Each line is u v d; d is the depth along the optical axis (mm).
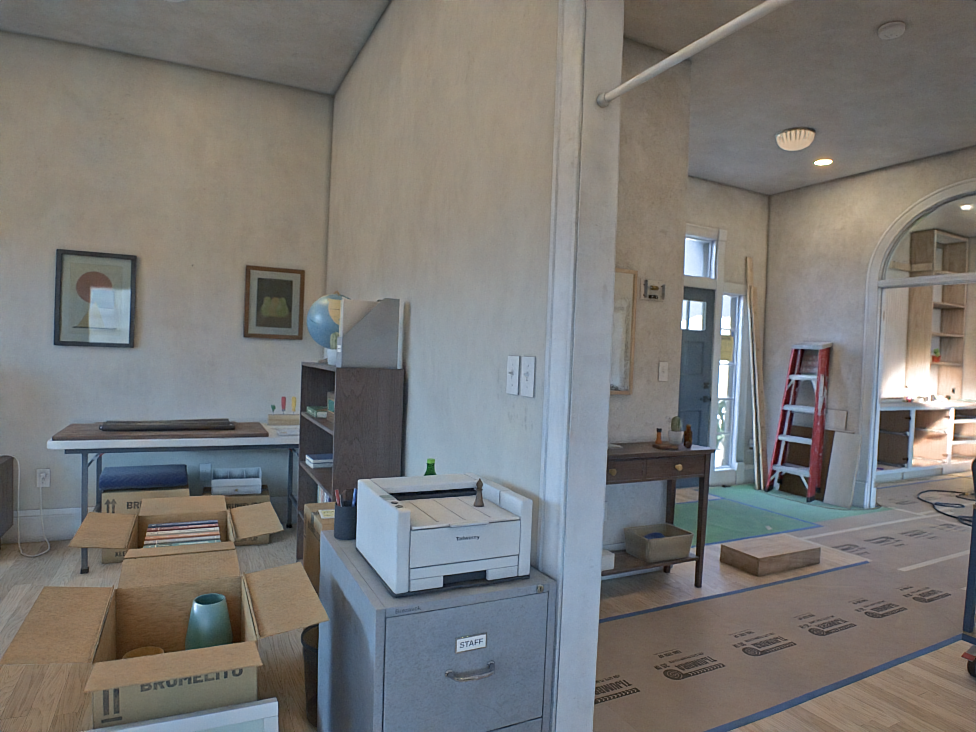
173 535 2068
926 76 3607
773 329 6376
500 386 1890
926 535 4551
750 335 6234
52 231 3617
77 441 3088
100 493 3685
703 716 2121
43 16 3294
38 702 1999
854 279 5576
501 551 1485
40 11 3241
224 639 1525
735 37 3326
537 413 1687
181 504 2320
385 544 1433
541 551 1614
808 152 5077
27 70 3514
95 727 1158
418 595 1393
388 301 2638
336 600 1648
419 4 2693
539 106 1715
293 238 4270
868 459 5405
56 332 3626
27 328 3579
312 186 4313
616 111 1565
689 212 5935
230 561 1728
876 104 4056
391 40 3074
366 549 1584
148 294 3873
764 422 6162
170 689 1219
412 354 2641
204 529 2156
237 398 4144
